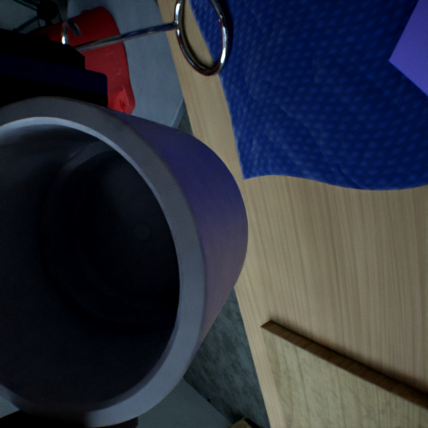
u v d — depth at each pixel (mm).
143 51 478
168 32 344
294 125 259
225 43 274
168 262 148
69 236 151
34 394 92
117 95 563
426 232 203
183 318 80
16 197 120
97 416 87
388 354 260
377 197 225
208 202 92
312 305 317
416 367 240
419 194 199
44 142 107
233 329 2863
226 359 3200
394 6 167
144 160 78
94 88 96
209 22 288
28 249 131
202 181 95
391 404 254
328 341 315
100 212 151
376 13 177
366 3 179
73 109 80
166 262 148
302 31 222
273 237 329
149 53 467
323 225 274
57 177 135
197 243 78
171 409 4147
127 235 150
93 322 138
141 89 522
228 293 117
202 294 79
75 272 148
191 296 79
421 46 152
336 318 297
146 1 427
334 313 297
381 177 215
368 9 179
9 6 3136
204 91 333
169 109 478
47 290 134
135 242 150
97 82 97
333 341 310
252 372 2870
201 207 85
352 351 293
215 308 93
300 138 259
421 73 158
